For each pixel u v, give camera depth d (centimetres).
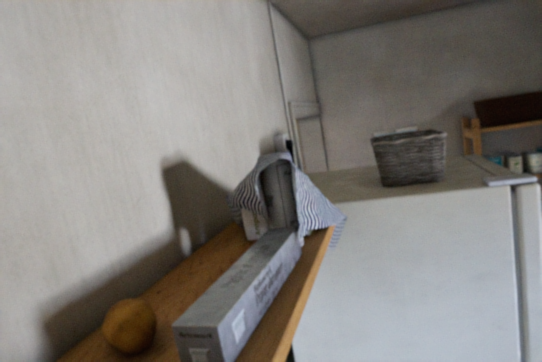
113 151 57.7
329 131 257.6
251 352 38.7
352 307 103.0
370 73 243.8
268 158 64.5
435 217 92.9
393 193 98.5
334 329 105.6
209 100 93.0
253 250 55.5
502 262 91.0
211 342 35.7
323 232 75.3
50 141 46.7
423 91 238.0
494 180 88.9
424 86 237.3
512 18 218.2
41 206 44.4
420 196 92.9
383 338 102.5
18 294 40.3
